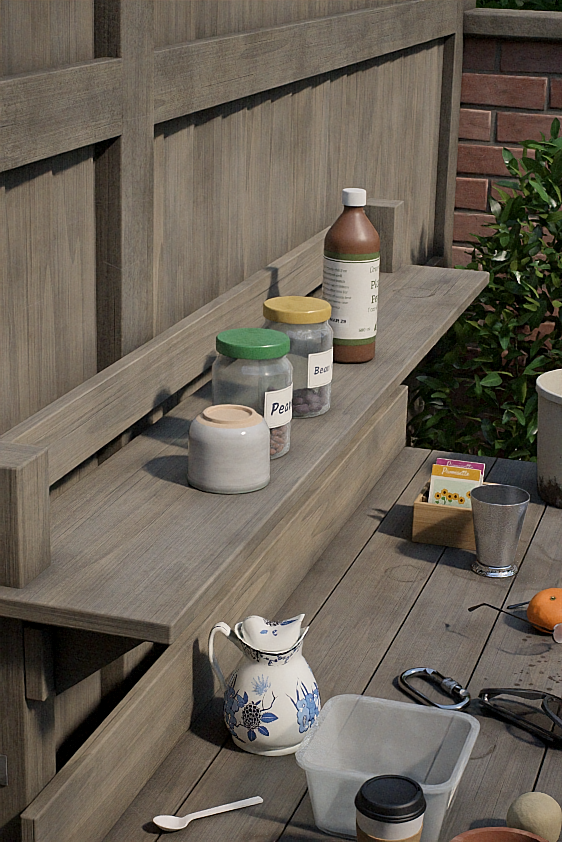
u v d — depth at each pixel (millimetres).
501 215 3019
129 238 1697
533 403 2996
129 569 1391
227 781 1662
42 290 1561
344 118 2564
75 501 1547
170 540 1458
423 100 3118
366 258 2001
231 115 2051
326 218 2558
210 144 1982
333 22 2360
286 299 1835
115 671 1837
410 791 1451
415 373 3362
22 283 1527
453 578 2189
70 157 1596
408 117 3019
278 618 2051
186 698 1745
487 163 3392
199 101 1854
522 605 2108
